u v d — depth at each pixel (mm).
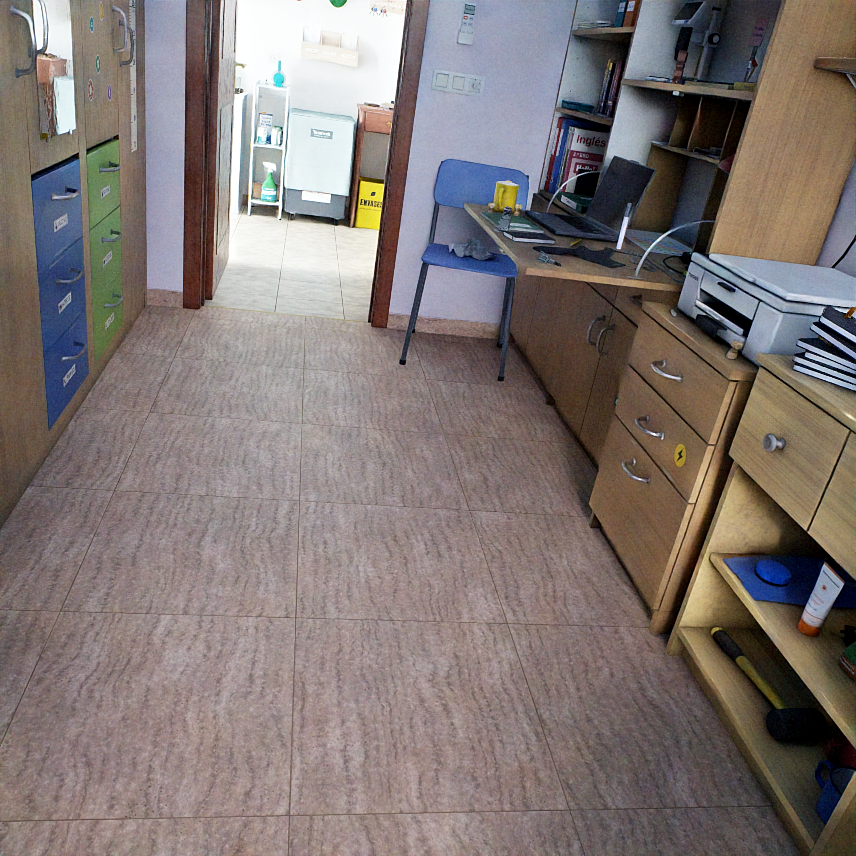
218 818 1265
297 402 2774
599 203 2634
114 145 2663
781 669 1688
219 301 3673
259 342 3261
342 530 2077
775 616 1501
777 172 1900
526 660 1721
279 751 1402
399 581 1912
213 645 1618
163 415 2527
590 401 2615
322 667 1608
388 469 2424
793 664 1394
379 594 1854
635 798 1426
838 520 1265
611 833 1351
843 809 1233
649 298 2238
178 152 3220
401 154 3335
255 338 3297
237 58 5390
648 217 2776
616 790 1436
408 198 3431
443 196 3367
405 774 1398
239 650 1616
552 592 1966
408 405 2897
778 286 1567
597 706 1625
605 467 2165
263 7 5274
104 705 1436
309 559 1938
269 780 1344
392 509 2212
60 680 1474
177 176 3261
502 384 3241
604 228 2552
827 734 1528
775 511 1659
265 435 2507
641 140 2689
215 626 1671
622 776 1467
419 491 2328
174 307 3500
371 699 1548
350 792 1347
